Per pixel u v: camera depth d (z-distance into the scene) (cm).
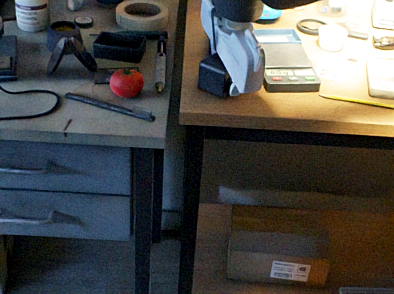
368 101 111.7
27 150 106.8
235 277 158.0
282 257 153.0
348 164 182.4
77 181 110.4
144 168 109.2
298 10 145.2
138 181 110.8
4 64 114.6
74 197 112.4
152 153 107.5
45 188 111.4
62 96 111.7
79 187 111.2
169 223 193.6
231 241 154.3
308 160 181.7
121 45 128.4
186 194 118.1
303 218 162.9
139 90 110.9
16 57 120.1
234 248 153.0
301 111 108.9
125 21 135.1
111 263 182.4
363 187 187.0
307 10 145.6
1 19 121.1
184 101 109.1
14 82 114.6
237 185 187.0
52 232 117.1
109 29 135.3
